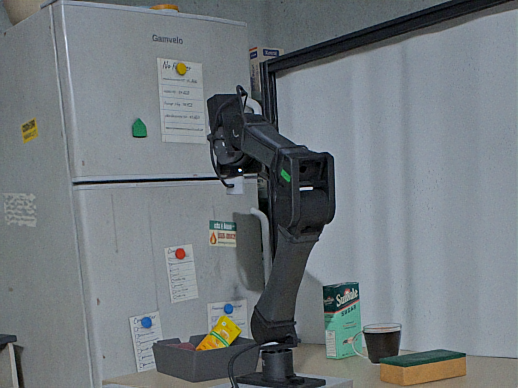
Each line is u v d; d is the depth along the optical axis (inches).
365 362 70.08
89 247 77.03
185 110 81.67
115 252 78.60
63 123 76.13
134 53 77.27
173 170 81.58
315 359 73.84
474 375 60.61
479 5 61.36
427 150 69.00
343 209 77.58
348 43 71.56
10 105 83.70
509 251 64.92
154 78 78.99
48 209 81.39
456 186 67.65
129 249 79.41
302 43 117.65
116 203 78.01
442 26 65.96
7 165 86.85
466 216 67.29
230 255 87.55
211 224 85.39
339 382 58.97
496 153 64.11
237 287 88.76
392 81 70.56
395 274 74.15
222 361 67.17
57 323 84.50
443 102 67.24
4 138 86.21
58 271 82.17
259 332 59.80
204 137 83.54
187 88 81.53
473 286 67.82
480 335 68.08
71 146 75.51
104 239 77.77
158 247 81.44
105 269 78.22
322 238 80.34
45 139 79.19
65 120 75.49
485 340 67.84
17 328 92.64
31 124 80.86
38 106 79.06
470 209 66.79
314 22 115.14
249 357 68.23
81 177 75.68
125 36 76.46
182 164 82.21
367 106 73.26
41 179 81.38
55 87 75.81
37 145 80.71
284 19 119.54
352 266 77.82
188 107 81.86
